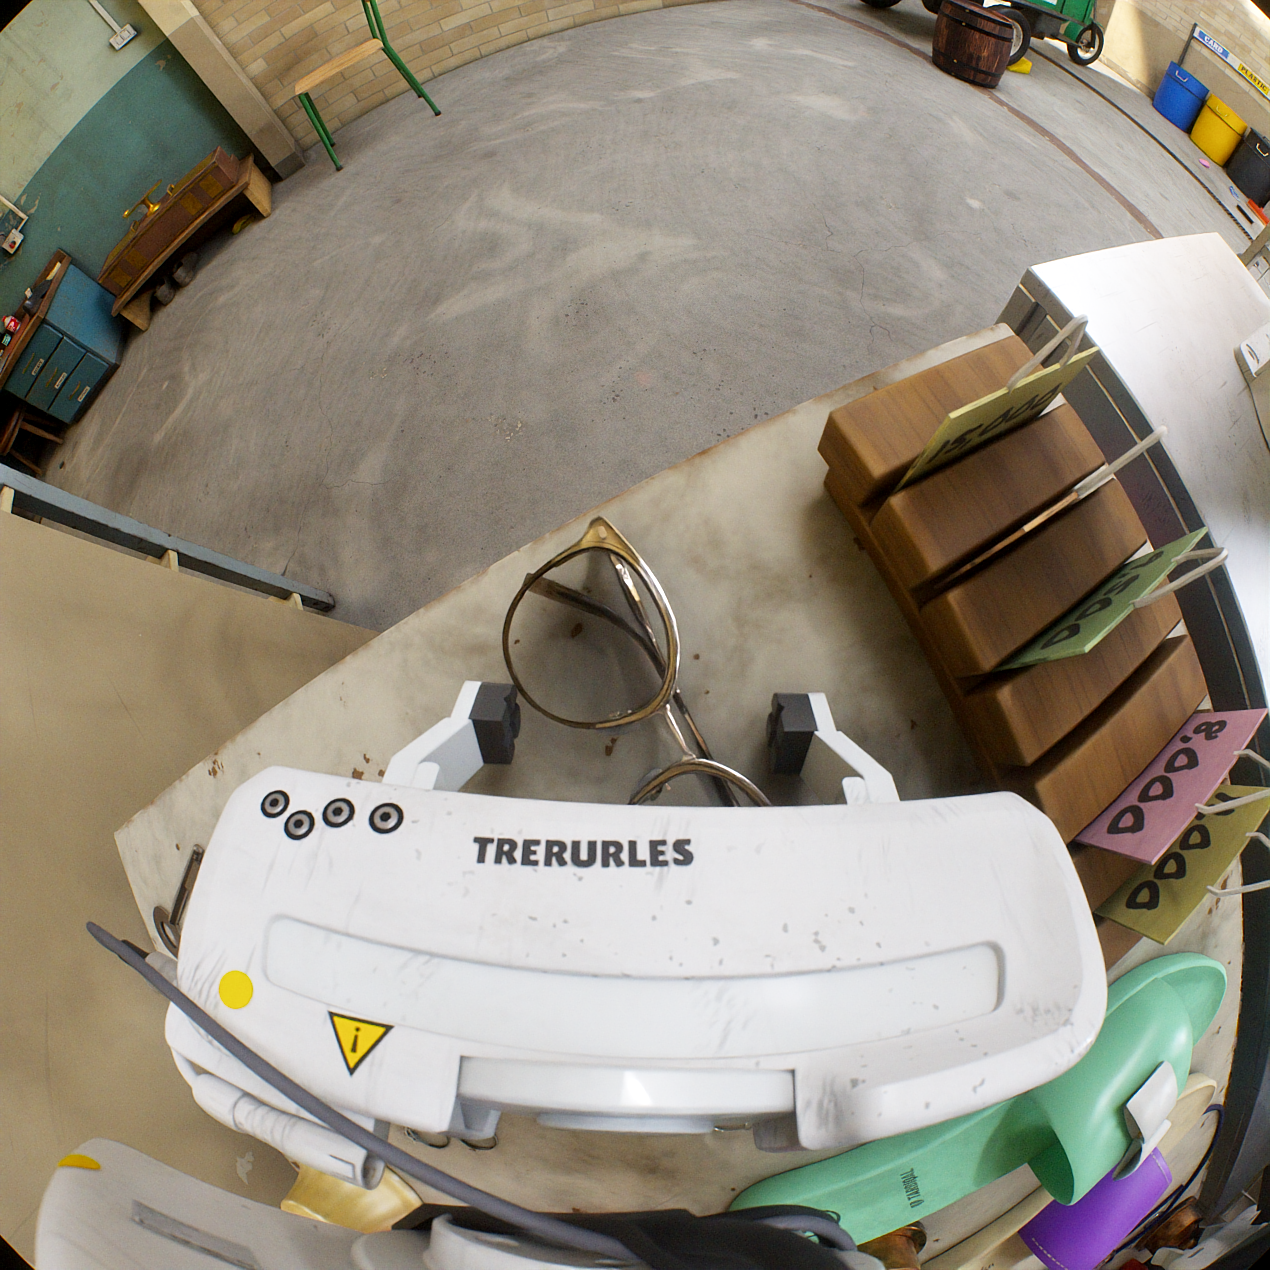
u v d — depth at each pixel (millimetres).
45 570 232
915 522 136
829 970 82
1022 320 228
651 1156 147
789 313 1011
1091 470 131
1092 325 186
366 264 1210
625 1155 148
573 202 1141
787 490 178
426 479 1053
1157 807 98
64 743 213
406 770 125
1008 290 961
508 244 1140
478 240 1158
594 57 1327
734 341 1014
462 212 1192
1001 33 747
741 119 1147
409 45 1208
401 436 1080
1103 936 108
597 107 1231
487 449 1044
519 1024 75
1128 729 118
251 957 73
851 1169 123
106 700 270
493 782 176
